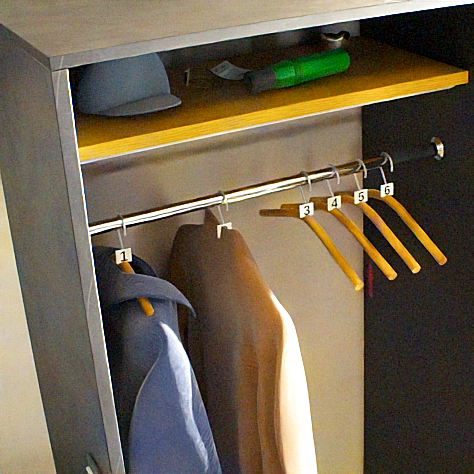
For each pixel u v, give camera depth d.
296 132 2.202
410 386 2.351
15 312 2.063
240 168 2.170
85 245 1.415
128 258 1.766
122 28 1.433
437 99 1.965
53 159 1.409
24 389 2.141
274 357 1.717
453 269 2.059
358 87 1.774
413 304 2.249
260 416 1.751
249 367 1.778
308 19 1.444
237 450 1.972
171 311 1.688
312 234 2.326
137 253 2.132
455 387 2.159
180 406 1.624
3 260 2.007
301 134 2.210
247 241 2.250
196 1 1.605
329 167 1.901
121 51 1.331
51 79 1.302
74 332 1.578
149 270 1.882
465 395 2.127
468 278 2.014
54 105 1.320
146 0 1.649
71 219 1.391
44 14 1.599
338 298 2.436
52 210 1.506
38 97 1.409
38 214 1.630
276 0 1.567
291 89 1.787
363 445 2.673
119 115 1.674
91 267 1.433
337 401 2.565
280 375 1.675
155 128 1.615
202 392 2.146
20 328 2.082
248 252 1.789
